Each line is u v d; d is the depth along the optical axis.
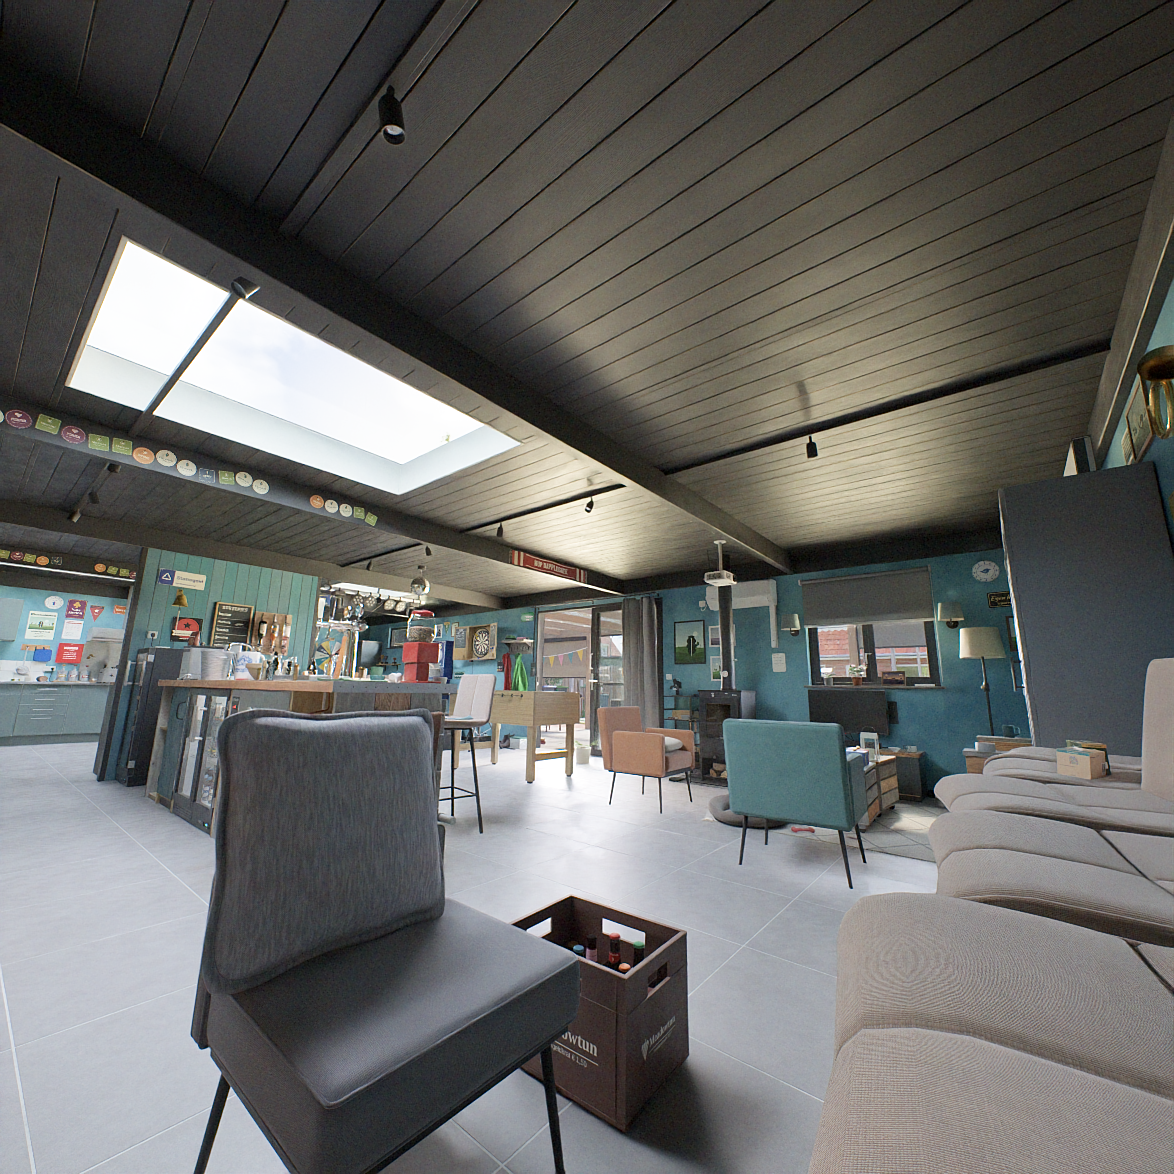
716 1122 1.134
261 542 5.814
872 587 5.407
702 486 3.994
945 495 4.081
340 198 1.686
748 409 2.895
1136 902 0.525
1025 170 1.555
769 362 2.481
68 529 4.863
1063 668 2.176
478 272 1.975
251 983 0.924
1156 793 1.155
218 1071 1.255
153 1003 1.516
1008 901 0.545
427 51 1.266
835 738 2.566
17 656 7.675
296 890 0.979
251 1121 1.114
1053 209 1.678
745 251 1.859
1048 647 2.216
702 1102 1.189
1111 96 1.360
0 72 1.292
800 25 1.227
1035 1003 0.356
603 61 1.305
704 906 2.275
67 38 1.279
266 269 1.738
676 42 1.264
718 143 1.494
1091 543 2.183
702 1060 1.324
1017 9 1.192
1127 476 2.147
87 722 7.760
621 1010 1.143
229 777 1.017
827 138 1.476
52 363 2.594
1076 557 2.206
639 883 2.532
